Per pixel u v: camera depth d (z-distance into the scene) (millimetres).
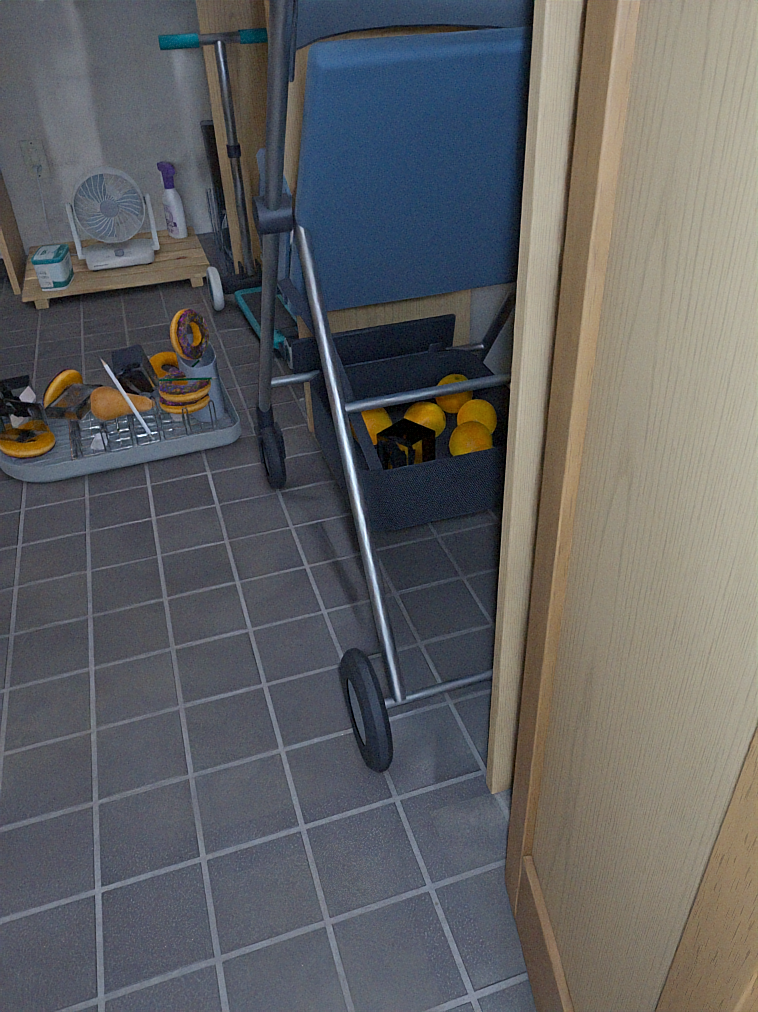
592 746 528
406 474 1079
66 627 1216
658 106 347
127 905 858
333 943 819
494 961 797
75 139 2597
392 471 1069
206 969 801
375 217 963
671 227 345
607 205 407
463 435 1219
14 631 1213
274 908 849
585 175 417
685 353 343
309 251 949
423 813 935
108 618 1229
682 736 382
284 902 854
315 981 788
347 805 947
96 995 785
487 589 1252
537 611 602
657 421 378
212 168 2628
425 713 1056
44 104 2519
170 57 2555
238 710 1072
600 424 457
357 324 1572
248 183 2241
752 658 309
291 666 1133
